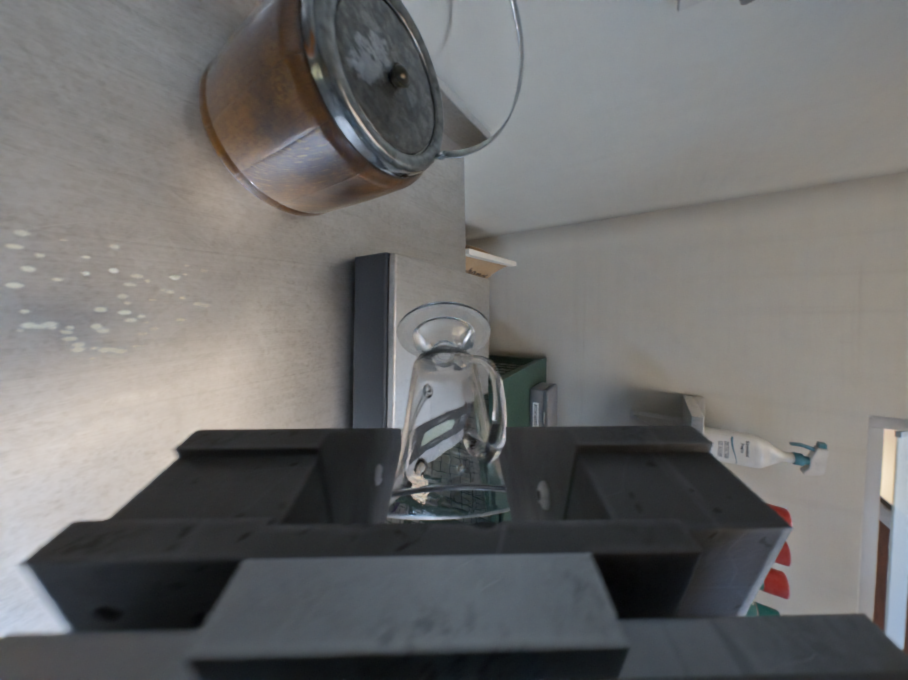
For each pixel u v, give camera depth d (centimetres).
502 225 122.7
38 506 18.4
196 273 24.7
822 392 87.8
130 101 21.4
